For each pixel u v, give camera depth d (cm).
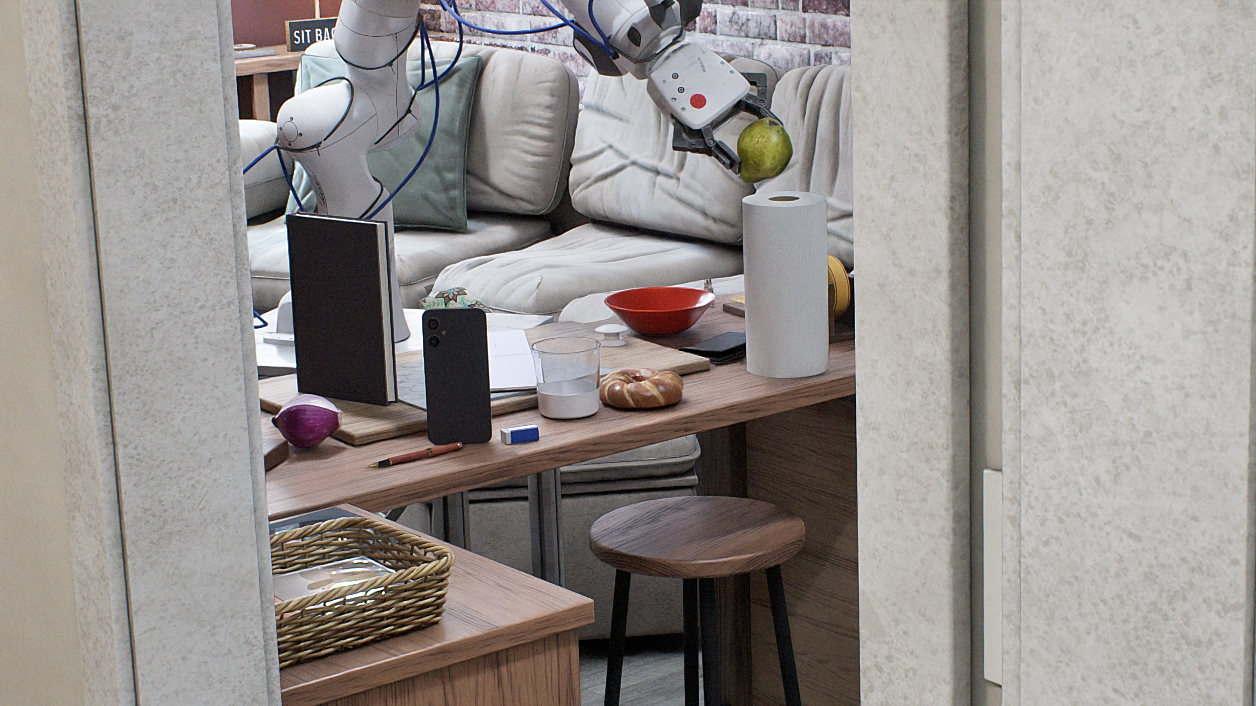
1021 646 111.6
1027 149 106.1
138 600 211.8
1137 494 104.6
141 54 203.7
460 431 306.4
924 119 125.1
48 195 206.4
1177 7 98.6
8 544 230.3
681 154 595.3
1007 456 110.9
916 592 131.7
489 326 388.2
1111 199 102.9
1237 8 96.3
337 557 255.1
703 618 341.2
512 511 450.5
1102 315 104.4
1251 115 96.7
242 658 219.2
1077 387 106.2
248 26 719.0
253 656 219.9
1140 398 103.6
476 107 636.7
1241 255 98.2
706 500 361.9
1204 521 102.0
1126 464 104.8
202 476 213.7
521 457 301.9
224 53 209.0
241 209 212.4
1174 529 103.4
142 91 204.3
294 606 231.0
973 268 126.8
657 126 603.4
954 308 126.4
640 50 316.3
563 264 571.7
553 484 397.5
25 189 214.0
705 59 318.0
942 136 124.4
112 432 208.4
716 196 585.0
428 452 301.3
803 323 331.5
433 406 305.7
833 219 553.0
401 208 624.4
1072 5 102.8
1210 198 98.9
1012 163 107.6
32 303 216.9
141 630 212.5
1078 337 105.7
